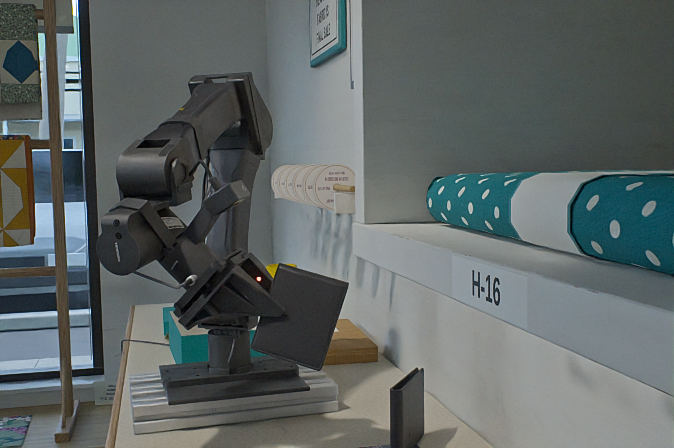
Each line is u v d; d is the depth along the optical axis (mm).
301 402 1101
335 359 1370
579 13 440
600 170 408
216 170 1130
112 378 2726
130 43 2657
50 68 2358
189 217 2747
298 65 2186
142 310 1925
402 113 419
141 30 2662
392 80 416
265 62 2770
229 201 903
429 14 419
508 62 432
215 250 1104
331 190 1359
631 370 181
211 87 1079
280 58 2487
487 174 367
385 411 1110
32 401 2668
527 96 436
